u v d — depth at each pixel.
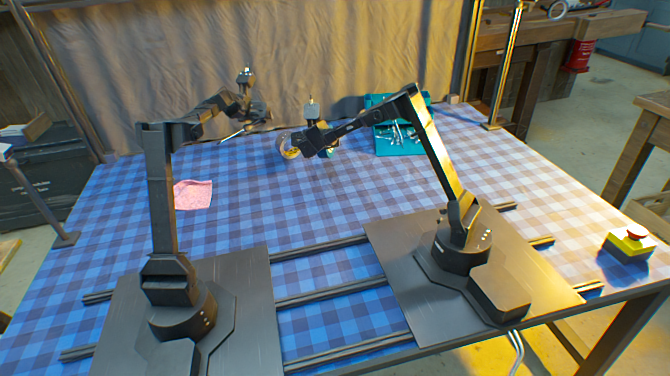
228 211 1.120
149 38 1.243
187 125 0.686
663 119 1.347
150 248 1.011
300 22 1.328
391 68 1.528
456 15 1.444
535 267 0.833
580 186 1.100
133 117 1.378
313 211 1.092
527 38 2.065
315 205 1.114
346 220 1.049
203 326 0.729
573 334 1.234
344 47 1.428
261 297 0.818
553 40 2.110
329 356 0.702
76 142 2.074
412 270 0.851
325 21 1.346
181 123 0.669
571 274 0.842
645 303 0.920
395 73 1.546
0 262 1.031
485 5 2.582
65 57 1.219
